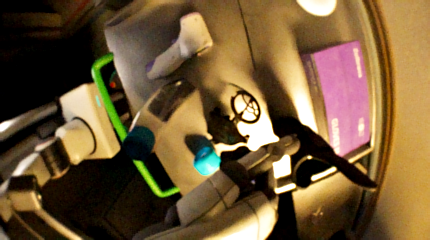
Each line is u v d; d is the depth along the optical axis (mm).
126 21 305
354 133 287
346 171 154
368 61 267
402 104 234
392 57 223
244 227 116
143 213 1133
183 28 276
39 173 262
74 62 1292
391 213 275
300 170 243
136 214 1057
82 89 457
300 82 327
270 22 291
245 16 292
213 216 118
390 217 276
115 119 363
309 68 287
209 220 116
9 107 1070
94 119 493
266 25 294
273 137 373
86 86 459
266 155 157
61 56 1272
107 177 1301
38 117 370
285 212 1729
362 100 261
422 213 118
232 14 292
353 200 501
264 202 130
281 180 413
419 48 124
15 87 946
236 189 137
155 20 304
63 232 58
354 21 255
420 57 130
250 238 123
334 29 277
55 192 809
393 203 275
